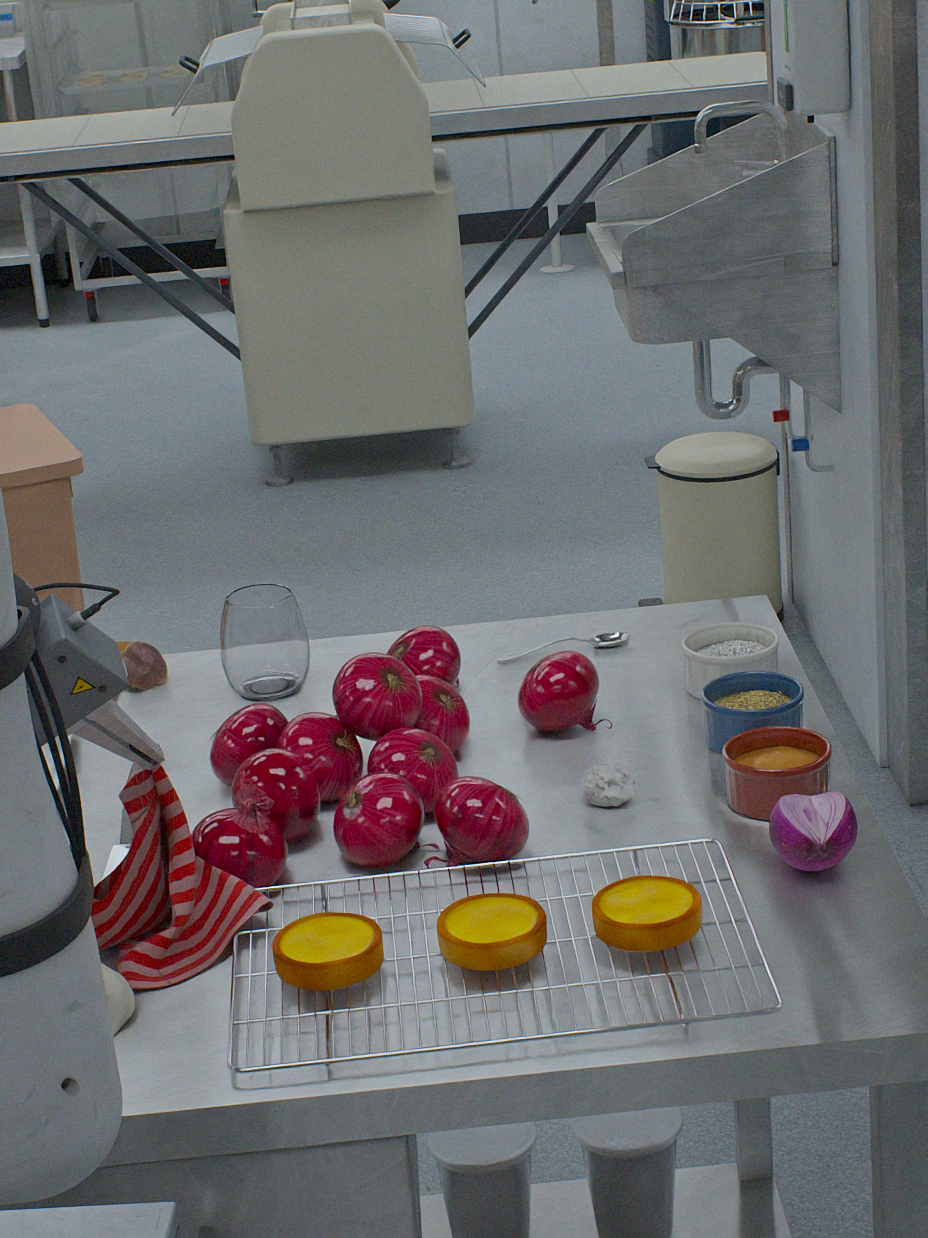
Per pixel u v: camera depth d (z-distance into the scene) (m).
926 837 3.947
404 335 5.948
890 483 3.947
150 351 7.566
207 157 5.924
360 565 5.466
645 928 1.783
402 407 6.012
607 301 7.676
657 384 6.695
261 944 1.893
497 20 8.423
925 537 3.892
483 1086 1.682
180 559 5.615
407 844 1.978
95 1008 1.299
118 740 1.839
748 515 4.762
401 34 5.874
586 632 2.471
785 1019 1.719
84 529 5.894
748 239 4.102
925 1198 1.773
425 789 2.053
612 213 4.517
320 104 5.694
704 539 4.776
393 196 5.783
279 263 5.867
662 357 6.965
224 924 1.899
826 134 4.069
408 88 5.692
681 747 2.180
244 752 2.125
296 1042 1.747
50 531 4.102
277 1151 1.705
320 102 5.692
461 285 5.930
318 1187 1.717
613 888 1.848
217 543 5.703
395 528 5.696
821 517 4.559
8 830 1.233
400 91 5.694
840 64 3.858
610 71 6.222
